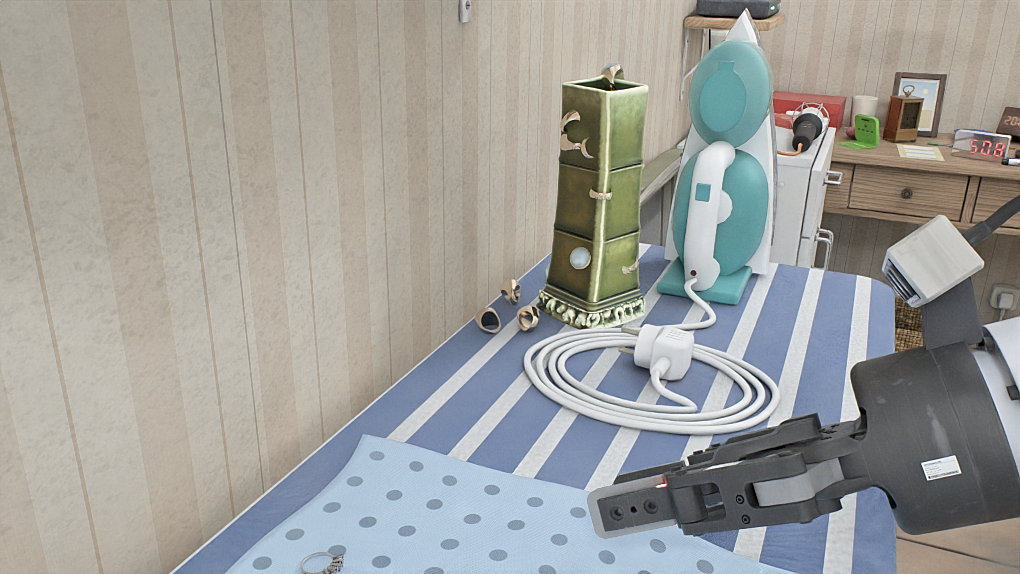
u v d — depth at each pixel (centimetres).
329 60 59.5
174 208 48.1
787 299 85.6
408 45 69.1
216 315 52.9
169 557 52.5
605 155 72.7
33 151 39.3
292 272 59.5
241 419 56.9
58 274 41.7
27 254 39.9
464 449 58.5
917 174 205.8
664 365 66.3
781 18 172.7
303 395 63.3
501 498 53.0
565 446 59.1
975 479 31.4
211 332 52.7
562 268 79.2
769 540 50.0
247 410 57.3
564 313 78.8
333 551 48.1
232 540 49.0
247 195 53.7
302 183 58.9
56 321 42.0
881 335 77.8
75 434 44.2
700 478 33.4
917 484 32.1
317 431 65.9
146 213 46.3
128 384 47.1
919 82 228.4
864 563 48.2
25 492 42.0
